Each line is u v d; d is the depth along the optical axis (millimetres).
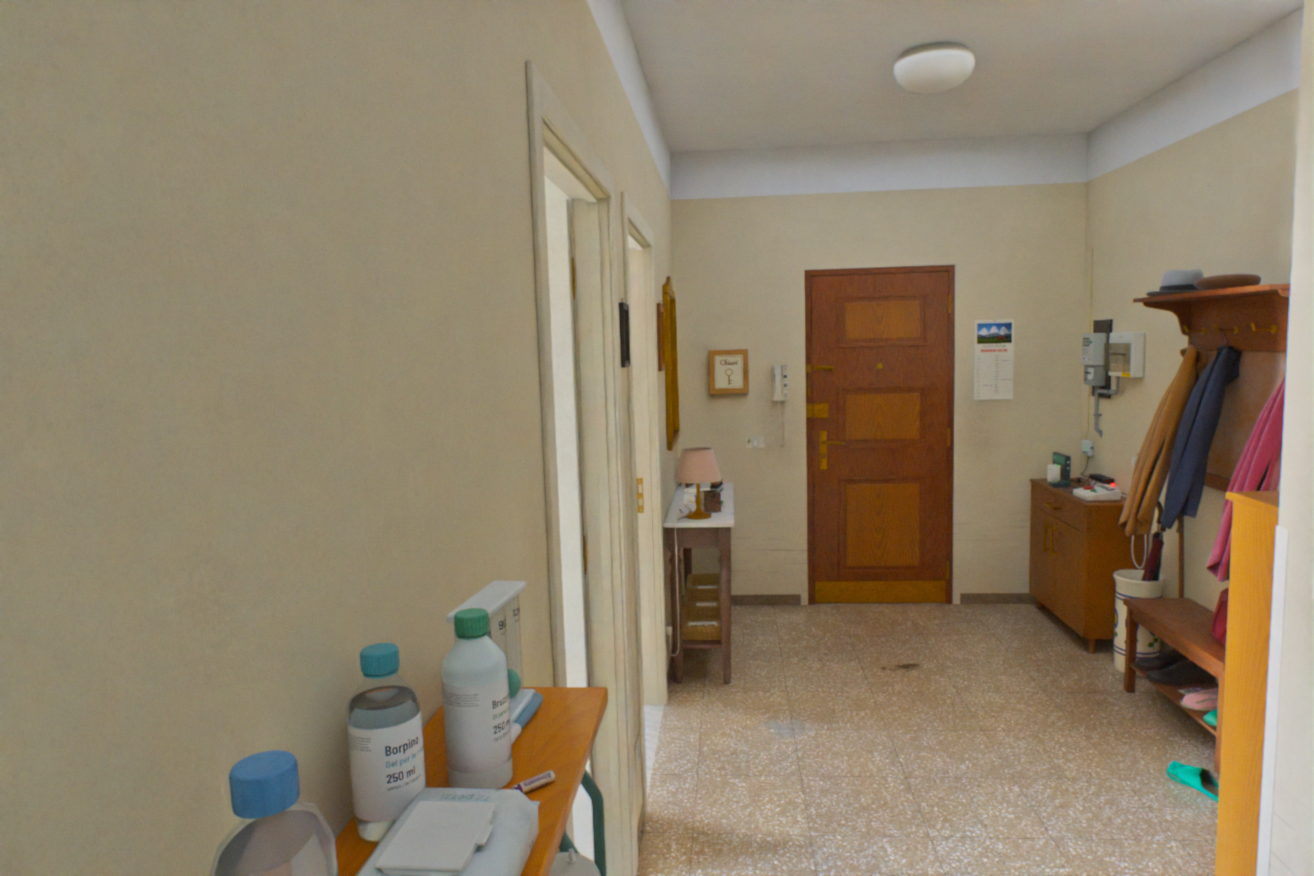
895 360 5192
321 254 723
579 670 2564
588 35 2169
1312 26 1873
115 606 473
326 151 736
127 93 491
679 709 3920
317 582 705
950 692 4013
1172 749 3396
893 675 4236
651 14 2983
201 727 547
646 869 2729
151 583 503
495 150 1275
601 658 2607
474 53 1177
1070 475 5184
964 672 4245
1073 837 2827
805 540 5361
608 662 2594
